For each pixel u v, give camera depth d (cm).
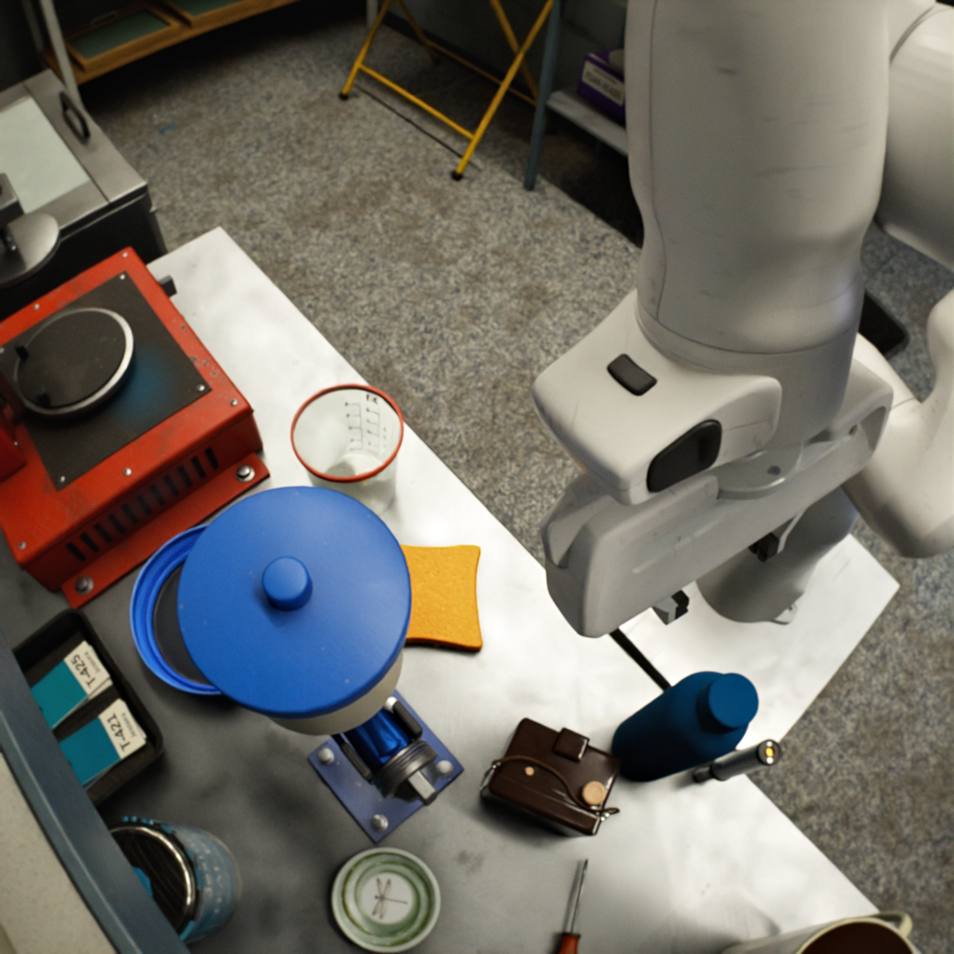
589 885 57.6
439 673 67.1
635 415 23.6
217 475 75.1
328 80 280.2
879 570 90.8
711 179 18.4
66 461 65.4
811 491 33.7
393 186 241.9
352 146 253.7
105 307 76.3
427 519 75.6
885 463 54.9
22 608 65.3
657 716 51.7
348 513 30.7
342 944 53.0
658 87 17.8
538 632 70.1
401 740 40.3
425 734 63.3
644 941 54.9
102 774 57.4
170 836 45.6
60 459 65.4
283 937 52.7
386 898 54.9
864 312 166.6
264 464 77.2
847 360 23.4
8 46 233.1
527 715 65.7
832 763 150.0
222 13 254.0
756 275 20.3
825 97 15.8
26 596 66.1
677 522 28.8
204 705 63.0
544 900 56.6
